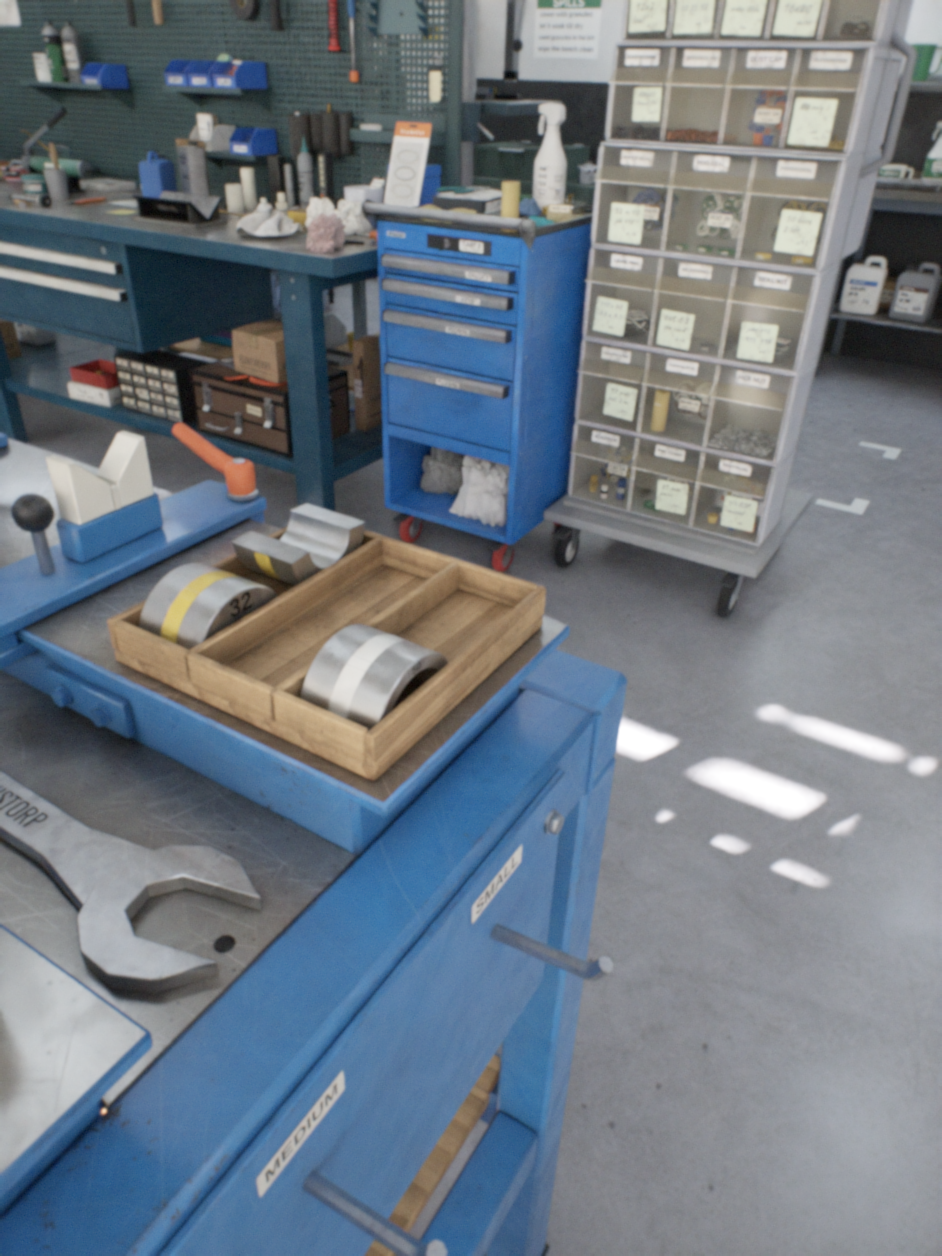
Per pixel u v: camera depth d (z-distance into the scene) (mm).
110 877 490
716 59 2062
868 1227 1209
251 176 2988
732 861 1767
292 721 498
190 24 3077
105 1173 367
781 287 2174
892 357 4957
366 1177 509
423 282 2410
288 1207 430
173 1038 422
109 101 3422
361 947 464
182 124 3283
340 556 641
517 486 2555
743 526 2497
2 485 807
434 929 487
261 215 2588
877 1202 1236
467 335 2371
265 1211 410
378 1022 456
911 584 2766
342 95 2911
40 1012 362
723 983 1528
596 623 2523
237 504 754
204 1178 369
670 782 1960
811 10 1956
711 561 2490
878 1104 1354
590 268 2412
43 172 3349
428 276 2393
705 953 1579
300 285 2447
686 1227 1203
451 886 505
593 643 2433
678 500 2569
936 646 2464
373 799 473
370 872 507
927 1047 1436
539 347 2410
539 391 2489
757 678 2310
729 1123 1324
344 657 507
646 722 2141
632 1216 1213
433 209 2252
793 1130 1317
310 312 2471
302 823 541
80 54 3310
